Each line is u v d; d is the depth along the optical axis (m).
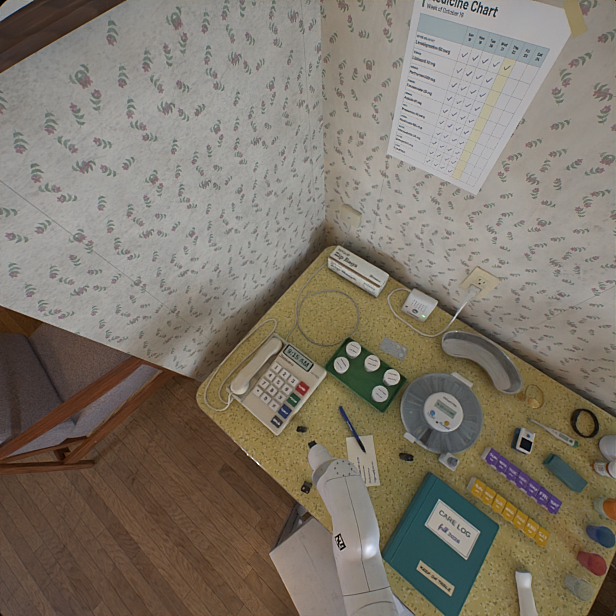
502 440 0.800
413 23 0.450
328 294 0.996
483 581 0.690
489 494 0.734
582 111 0.404
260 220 0.746
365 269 0.936
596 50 0.354
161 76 0.387
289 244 0.944
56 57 0.304
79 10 0.285
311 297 0.995
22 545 1.396
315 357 0.917
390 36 0.483
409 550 0.693
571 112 0.412
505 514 0.717
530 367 0.870
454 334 0.894
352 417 0.844
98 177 0.397
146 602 1.290
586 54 0.362
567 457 0.777
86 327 0.519
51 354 1.359
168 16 0.358
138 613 1.278
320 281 1.016
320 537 0.882
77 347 1.345
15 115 0.305
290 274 1.085
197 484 1.455
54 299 0.446
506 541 0.716
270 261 0.910
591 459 0.772
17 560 1.374
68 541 1.393
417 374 0.880
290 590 0.838
